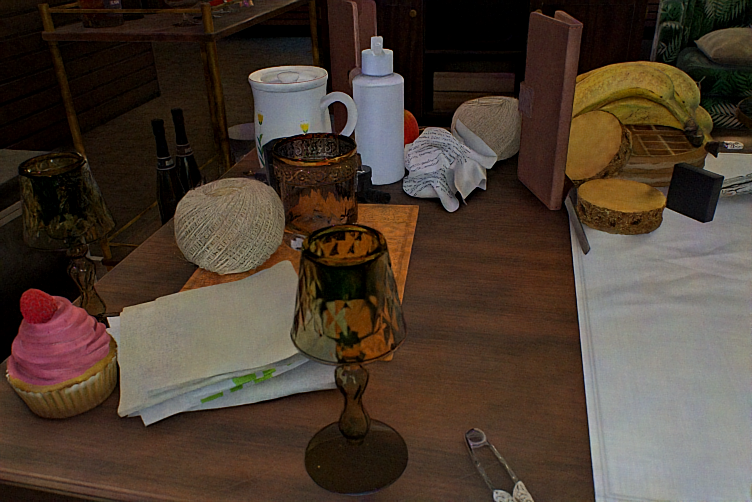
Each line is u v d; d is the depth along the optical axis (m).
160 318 0.474
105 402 0.418
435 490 0.347
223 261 0.519
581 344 0.455
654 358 0.438
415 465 0.363
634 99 0.752
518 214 0.654
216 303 0.488
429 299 0.517
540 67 0.647
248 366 0.410
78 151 1.653
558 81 0.611
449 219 0.649
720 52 2.515
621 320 0.480
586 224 0.618
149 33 1.455
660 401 0.401
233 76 4.676
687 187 0.625
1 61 2.929
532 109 0.676
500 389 0.418
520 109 0.702
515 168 0.770
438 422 0.392
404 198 0.700
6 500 0.375
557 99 0.617
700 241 0.587
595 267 0.551
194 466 0.367
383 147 0.713
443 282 0.540
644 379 0.419
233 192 0.526
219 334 0.453
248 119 3.676
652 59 2.689
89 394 0.405
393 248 0.586
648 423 0.384
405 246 0.589
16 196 1.640
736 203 0.658
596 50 2.940
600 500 0.335
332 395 0.417
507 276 0.545
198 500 0.345
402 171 0.742
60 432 0.395
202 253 0.518
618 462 0.358
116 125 3.649
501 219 0.645
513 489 0.346
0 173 1.653
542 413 0.397
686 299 0.502
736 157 0.775
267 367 0.414
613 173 0.658
